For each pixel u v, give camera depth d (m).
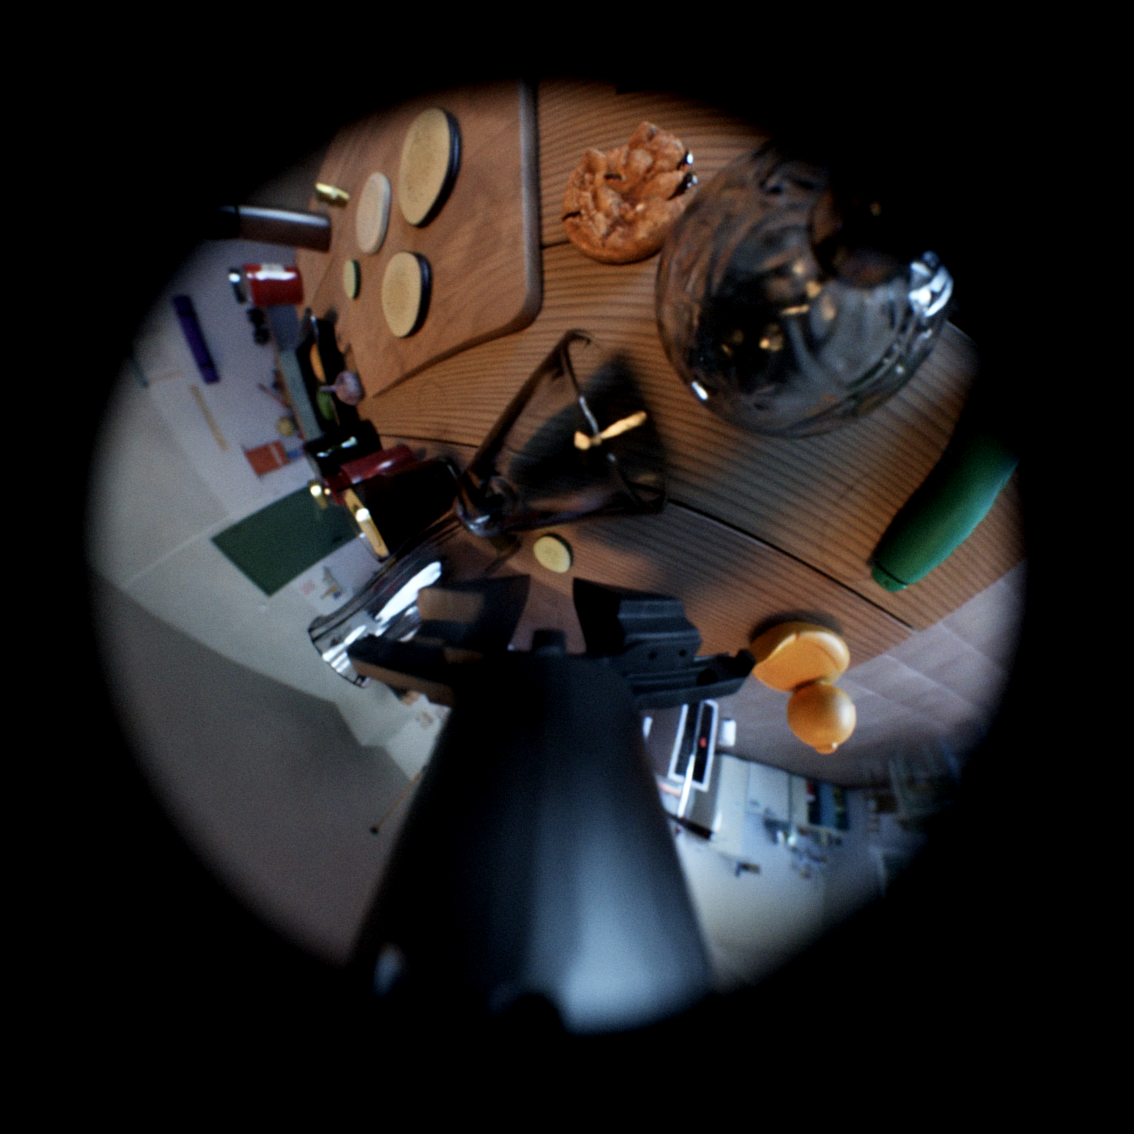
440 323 0.103
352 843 0.587
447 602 0.069
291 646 1.509
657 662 0.060
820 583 0.090
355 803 0.965
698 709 0.942
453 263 0.070
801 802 1.189
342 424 0.260
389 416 0.229
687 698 0.059
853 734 0.722
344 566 2.041
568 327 0.091
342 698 2.247
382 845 0.747
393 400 0.205
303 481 1.321
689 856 1.300
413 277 0.074
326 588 1.869
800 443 0.066
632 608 0.069
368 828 0.816
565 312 0.086
